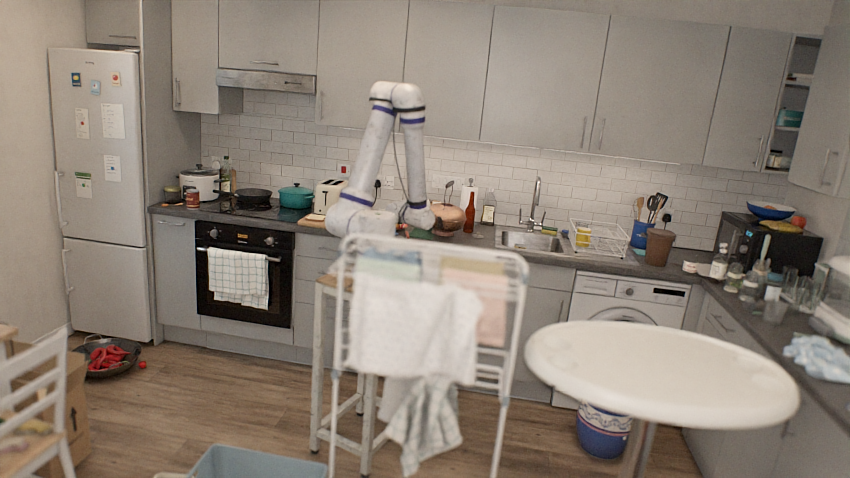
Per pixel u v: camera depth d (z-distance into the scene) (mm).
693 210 3266
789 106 3025
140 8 2853
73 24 3134
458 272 1629
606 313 2900
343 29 2986
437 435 1931
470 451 2692
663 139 2885
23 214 2963
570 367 1809
